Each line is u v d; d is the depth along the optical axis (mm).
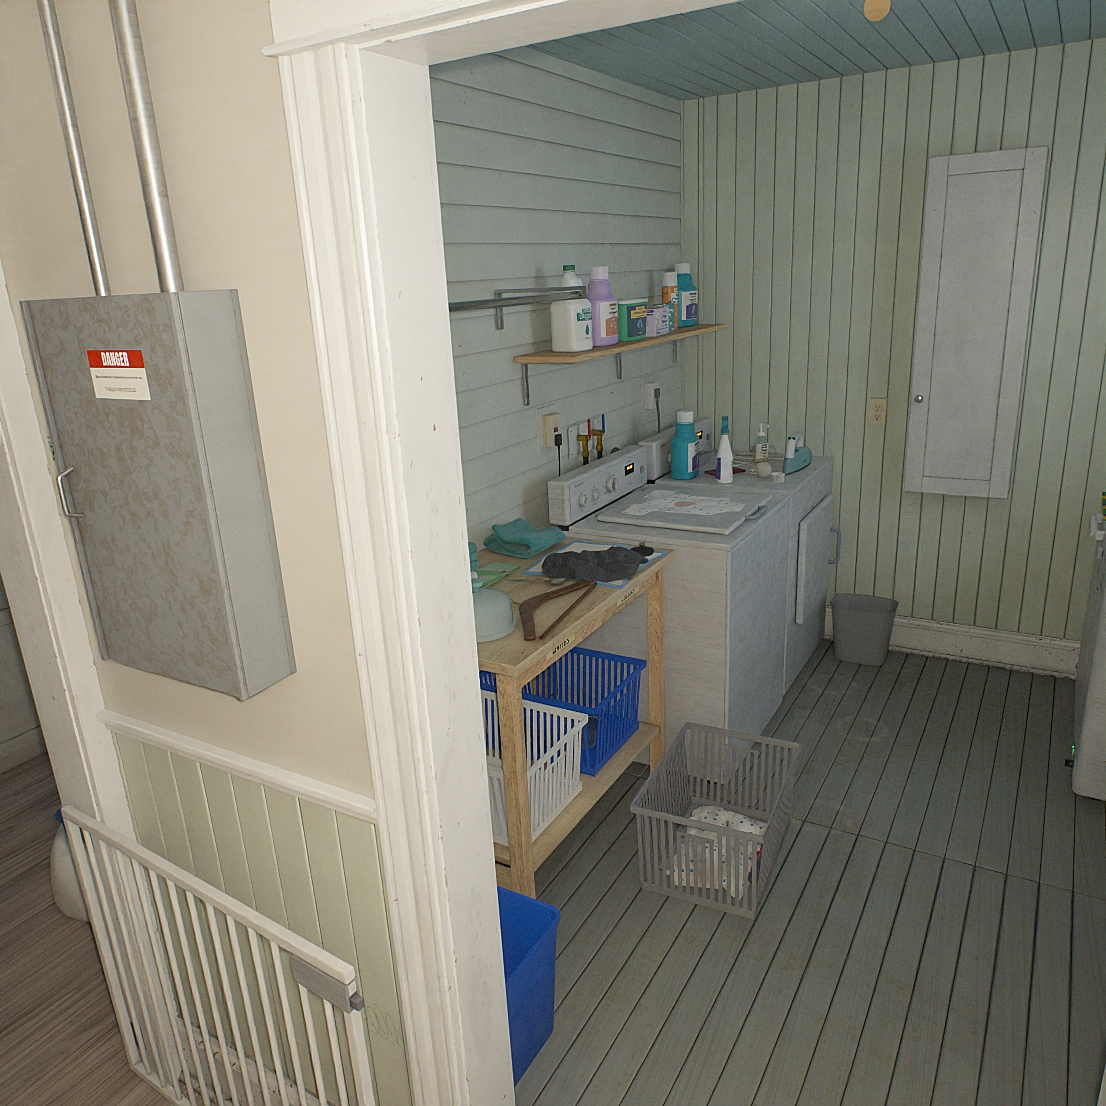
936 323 3476
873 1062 1994
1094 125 3148
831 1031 2081
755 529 2975
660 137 3740
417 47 1020
